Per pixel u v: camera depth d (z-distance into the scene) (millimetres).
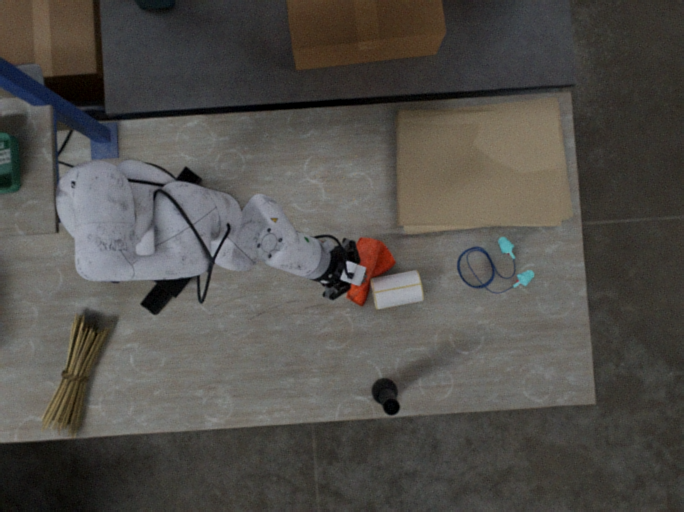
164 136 1798
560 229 1791
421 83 1825
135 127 1799
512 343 1779
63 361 1775
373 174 1795
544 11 1833
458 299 1783
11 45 2187
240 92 1824
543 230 1790
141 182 1266
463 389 1774
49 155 1406
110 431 1768
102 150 1792
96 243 1131
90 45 2187
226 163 1796
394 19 1665
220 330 1779
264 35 1830
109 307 1781
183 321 1780
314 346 1778
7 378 1773
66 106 1501
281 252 1384
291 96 1823
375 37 1663
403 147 1786
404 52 1777
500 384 1775
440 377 1775
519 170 1785
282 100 1823
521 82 1826
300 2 1666
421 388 1774
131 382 1773
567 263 1787
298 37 1663
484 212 1780
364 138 1799
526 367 1776
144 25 1830
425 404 1772
